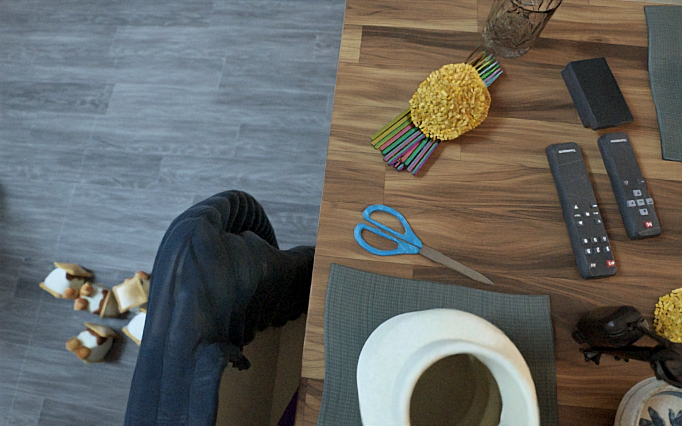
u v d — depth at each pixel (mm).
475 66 520
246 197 648
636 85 517
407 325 297
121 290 1137
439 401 408
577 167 469
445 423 400
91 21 1594
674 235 455
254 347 598
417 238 468
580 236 444
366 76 544
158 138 1402
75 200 1350
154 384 390
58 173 1386
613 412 404
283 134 1375
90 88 1489
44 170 1394
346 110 530
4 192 1378
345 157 509
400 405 238
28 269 1285
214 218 481
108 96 1472
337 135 519
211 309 414
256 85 1443
